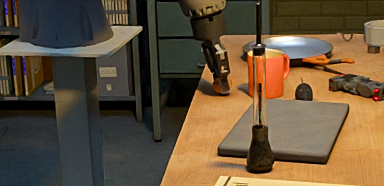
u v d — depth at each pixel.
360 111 1.770
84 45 2.402
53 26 2.397
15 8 4.256
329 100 1.848
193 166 1.514
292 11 4.342
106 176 3.608
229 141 1.569
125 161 3.765
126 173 3.632
